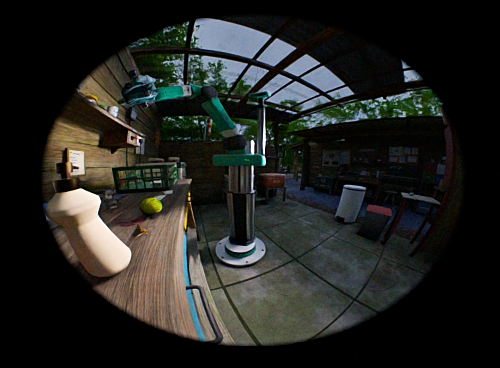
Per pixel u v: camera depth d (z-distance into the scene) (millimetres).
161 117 1446
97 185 360
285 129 17216
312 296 361
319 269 613
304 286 465
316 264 678
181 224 223
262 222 1544
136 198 340
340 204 1461
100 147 370
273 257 830
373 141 2046
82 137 209
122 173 649
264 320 213
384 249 606
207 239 1076
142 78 87
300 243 1019
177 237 163
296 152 5958
